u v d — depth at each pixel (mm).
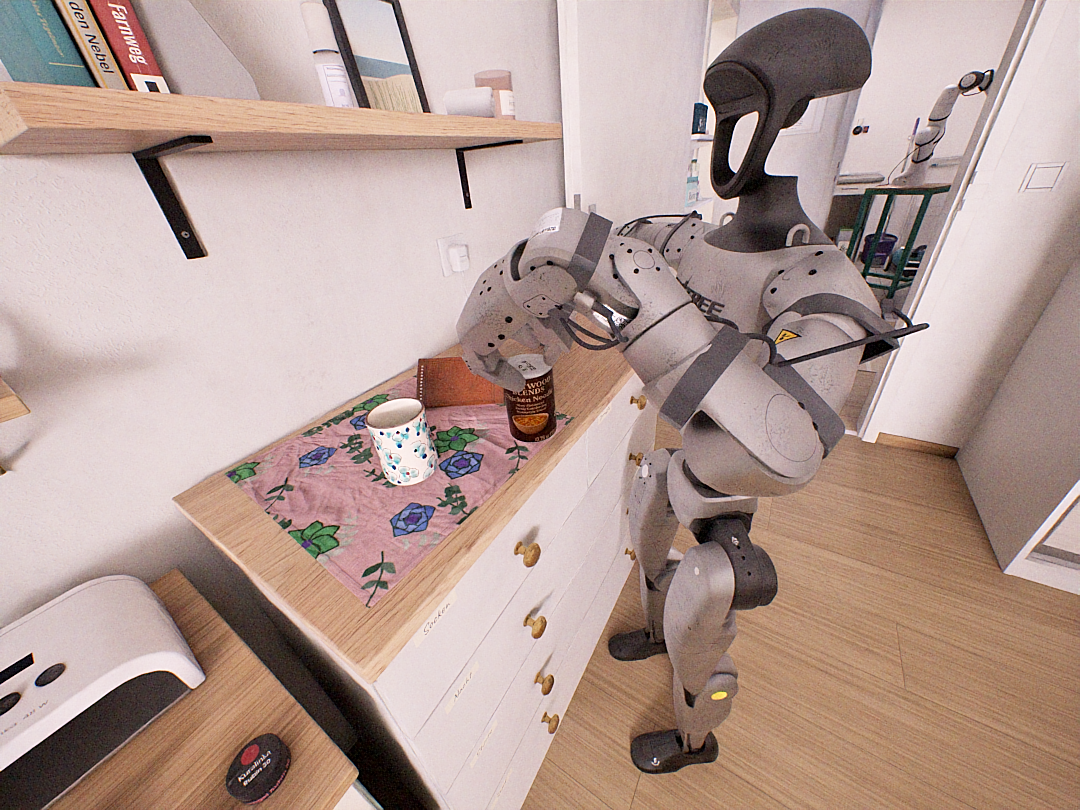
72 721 398
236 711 398
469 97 692
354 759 952
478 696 540
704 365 230
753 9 2581
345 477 549
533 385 532
